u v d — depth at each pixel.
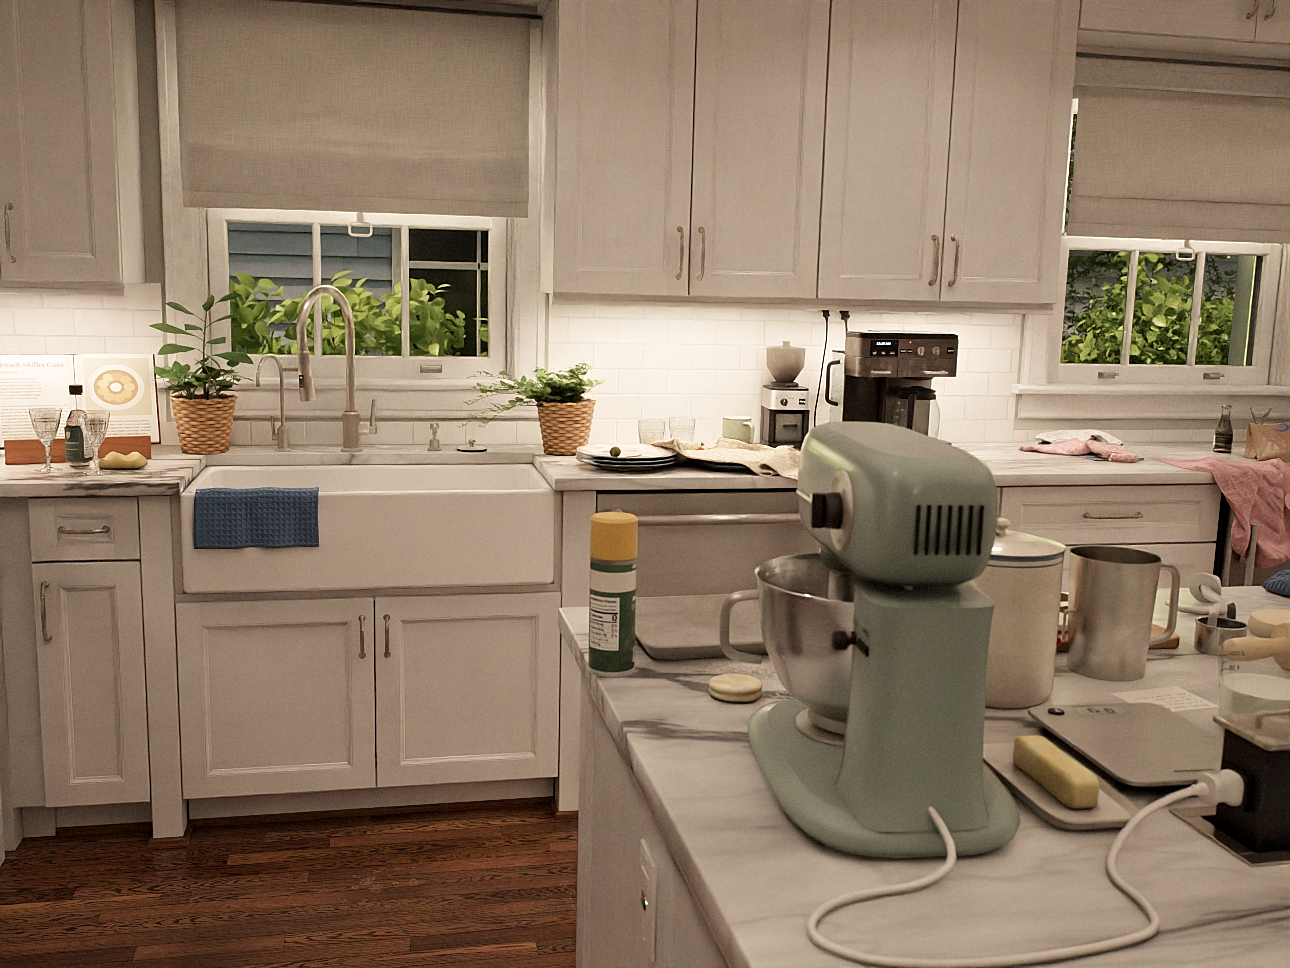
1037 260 3.584
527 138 3.474
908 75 3.415
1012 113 3.496
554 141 3.266
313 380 3.504
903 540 1.023
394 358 3.599
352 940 2.624
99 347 3.392
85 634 2.928
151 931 2.640
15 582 2.889
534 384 3.380
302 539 2.969
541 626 3.149
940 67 3.421
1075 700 1.495
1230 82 3.951
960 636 1.039
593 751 1.787
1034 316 3.943
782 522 3.161
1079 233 3.881
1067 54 3.492
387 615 3.058
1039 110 3.511
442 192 3.448
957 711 1.050
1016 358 3.965
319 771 3.093
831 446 1.173
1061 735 1.328
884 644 1.039
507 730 3.185
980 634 1.043
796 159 3.389
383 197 3.427
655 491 3.169
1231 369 4.178
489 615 3.116
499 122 3.456
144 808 3.116
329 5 3.319
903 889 1.006
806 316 3.796
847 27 3.349
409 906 2.772
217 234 3.442
